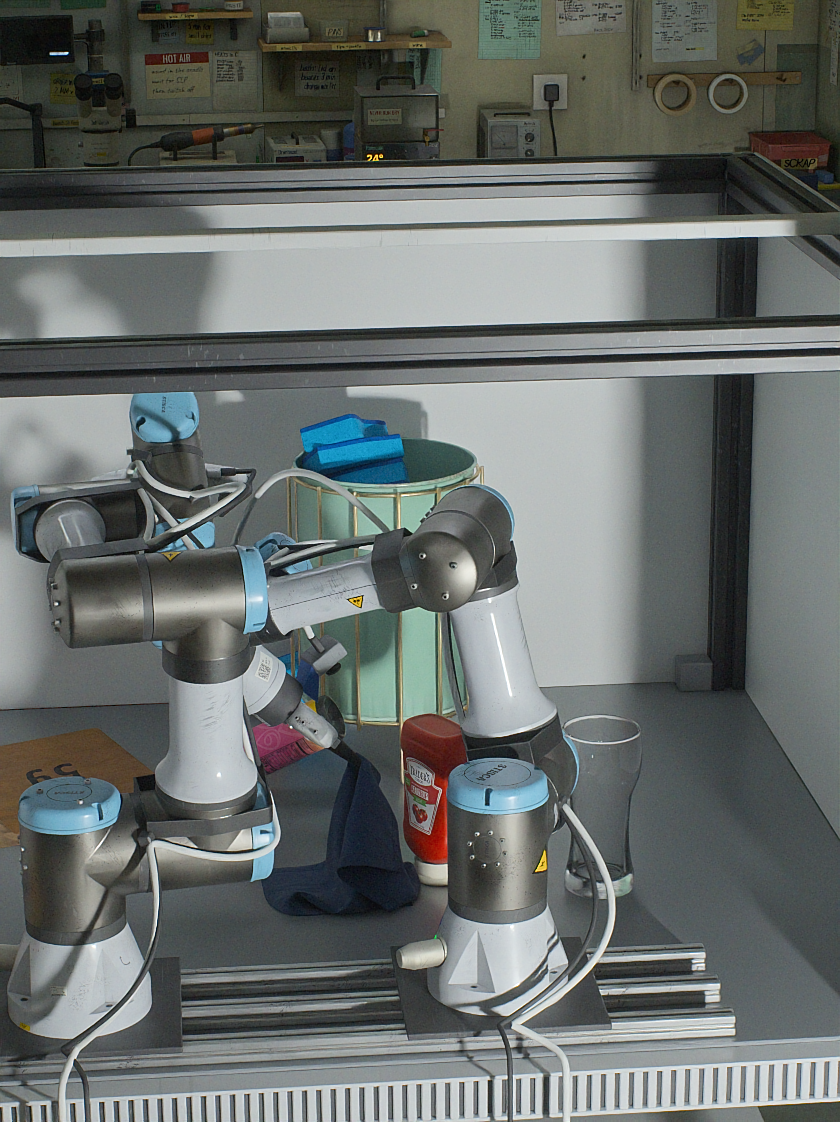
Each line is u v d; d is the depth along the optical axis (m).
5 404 3.076
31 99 6.229
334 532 2.884
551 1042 2.299
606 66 6.376
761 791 2.918
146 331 3.067
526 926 2.355
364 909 2.615
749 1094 2.339
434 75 6.328
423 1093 2.307
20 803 2.307
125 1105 2.283
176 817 2.310
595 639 3.233
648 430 3.161
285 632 2.380
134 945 2.360
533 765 2.371
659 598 3.226
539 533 3.186
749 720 3.129
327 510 2.882
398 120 5.894
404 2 6.271
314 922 2.605
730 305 3.084
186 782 2.299
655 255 3.099
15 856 2.766
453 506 2.376
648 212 3.083
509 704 2.428
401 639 2.893
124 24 6.194
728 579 3.194
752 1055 2.340
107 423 3.094
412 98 5.884
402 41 6.135
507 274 3.089
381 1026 2.349
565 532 3.189
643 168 3.027
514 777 2.344
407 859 2.749
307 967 2.466
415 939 2.566
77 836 2.284
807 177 6.043
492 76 6.349
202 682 2.250
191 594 2.214
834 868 2.717
